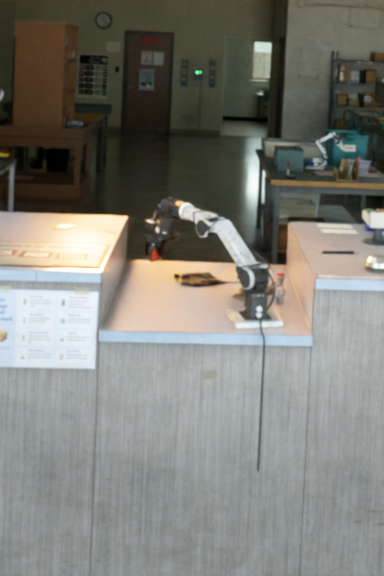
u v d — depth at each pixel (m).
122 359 2.761
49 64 10.095
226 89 22.909
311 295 2.848
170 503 2.797
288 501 2.826
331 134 7.776
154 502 2.793
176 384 2.778
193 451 2.794
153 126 18.737
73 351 2.741
